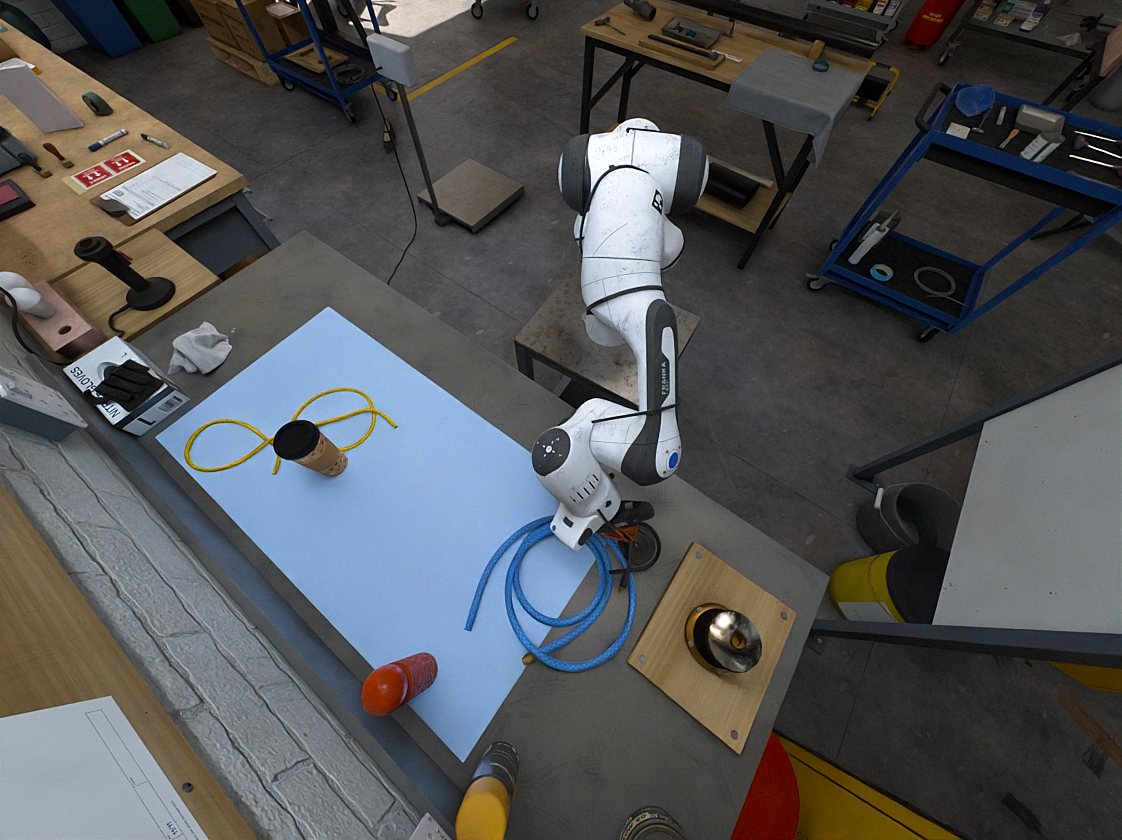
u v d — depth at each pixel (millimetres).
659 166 536
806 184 2821
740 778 650
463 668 714
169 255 1189
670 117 3208
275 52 3284
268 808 401
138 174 1361
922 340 2145
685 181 541
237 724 462
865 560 1484
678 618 738
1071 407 1014
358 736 592
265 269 1167
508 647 730
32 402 651
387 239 2517
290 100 3268
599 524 631
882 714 1414
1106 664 675
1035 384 2064
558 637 740
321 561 795
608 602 768
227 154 2916
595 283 526
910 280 2123
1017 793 1320
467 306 2268
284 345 1038
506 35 3854
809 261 2464
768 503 1761
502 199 2579
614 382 1118
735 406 1985
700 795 640
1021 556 900
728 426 1934
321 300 1114
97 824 277
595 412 600
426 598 766
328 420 930
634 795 639
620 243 496
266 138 3015
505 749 631
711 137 3082
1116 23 3235
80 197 1308
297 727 527
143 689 391
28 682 323
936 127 1555
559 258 2454
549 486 562
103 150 1429
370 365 1012
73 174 1364
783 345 2163
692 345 2157
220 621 601
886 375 2080
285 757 471
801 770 1113
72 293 1116
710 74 1789
